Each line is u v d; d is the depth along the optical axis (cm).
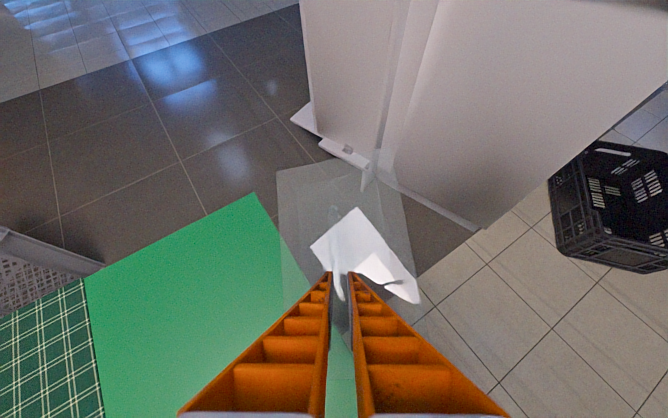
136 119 155.9
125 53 191.9
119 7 228.8
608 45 43.9
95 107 162.3
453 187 90.3
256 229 38.0
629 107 47.9
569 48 47.1
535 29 48.0
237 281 34.3
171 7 226.4
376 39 70.5
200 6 226.0
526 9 46.8
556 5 44.2
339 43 78.5
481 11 50.8
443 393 7.3
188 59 186.1
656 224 103.5
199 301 33.1
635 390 85.0
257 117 154.2
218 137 146.8
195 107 160.0
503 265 106.6
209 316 32.2
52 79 178.0
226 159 138.5
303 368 7.4
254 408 7.5
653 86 44.2
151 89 169.9
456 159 80.7
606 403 83.5
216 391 6.8
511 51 52.6
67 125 154.7
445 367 7.4
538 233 113.3
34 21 219.7
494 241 111.9
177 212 122.9
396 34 61.7
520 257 108.1
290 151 140.3
